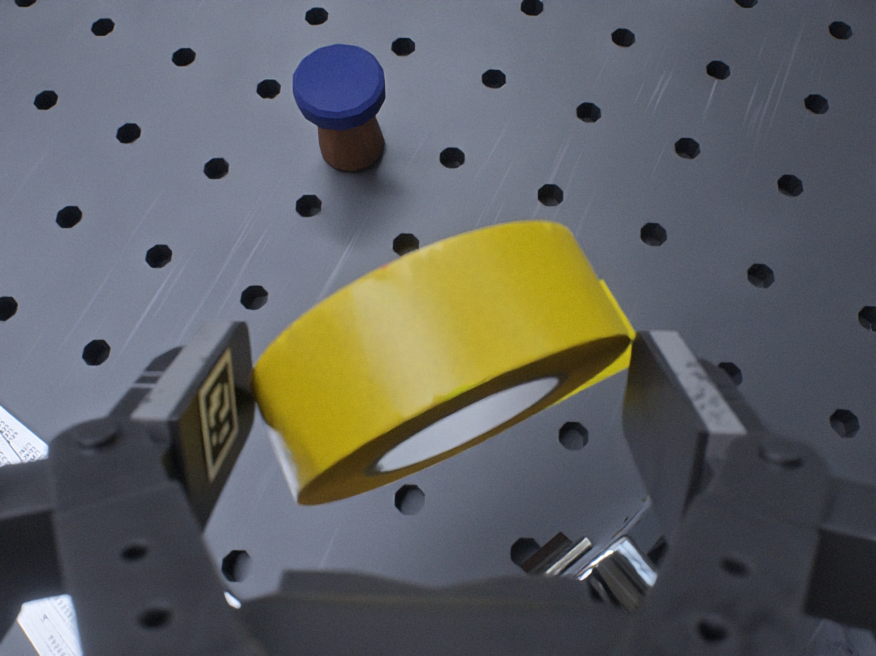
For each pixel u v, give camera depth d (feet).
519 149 1.152
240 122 1.178
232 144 1.163
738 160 1.139
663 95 1.185
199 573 0.208
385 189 1.129
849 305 1.050
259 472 0.977
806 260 1.076
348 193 1.128
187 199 1.129
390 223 1.108
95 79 1.214
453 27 1.241
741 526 0.232
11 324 1.059
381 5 1.261
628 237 1.094
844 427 1.026
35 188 1.140
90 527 0.224
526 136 1.160
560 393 0.507
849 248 1.082
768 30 1.230
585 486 0.964
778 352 1.026
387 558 0.936
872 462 0.970
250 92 1.199
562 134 1.161
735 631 0.192
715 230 1.096
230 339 0.400
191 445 0.340
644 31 1.232
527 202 1.118
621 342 0.424
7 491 0.292
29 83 1.214
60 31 1.252
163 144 1.165
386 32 1.239
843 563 0.287
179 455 0.330
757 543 0.225
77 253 1.098
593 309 0.388
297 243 1.098
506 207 1.115
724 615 0.197
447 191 1.127
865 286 1.060
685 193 1.119
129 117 1.185
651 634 0.191
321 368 0.365
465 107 1.182
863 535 0.279
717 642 0.197
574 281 0.391
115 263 1.091
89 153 1.162
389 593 0.233
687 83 1.193
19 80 1.216
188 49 1.238
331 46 1.023
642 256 1.082
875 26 1.231
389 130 1.168
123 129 1.187
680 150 1.188
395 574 0.929
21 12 1.269
